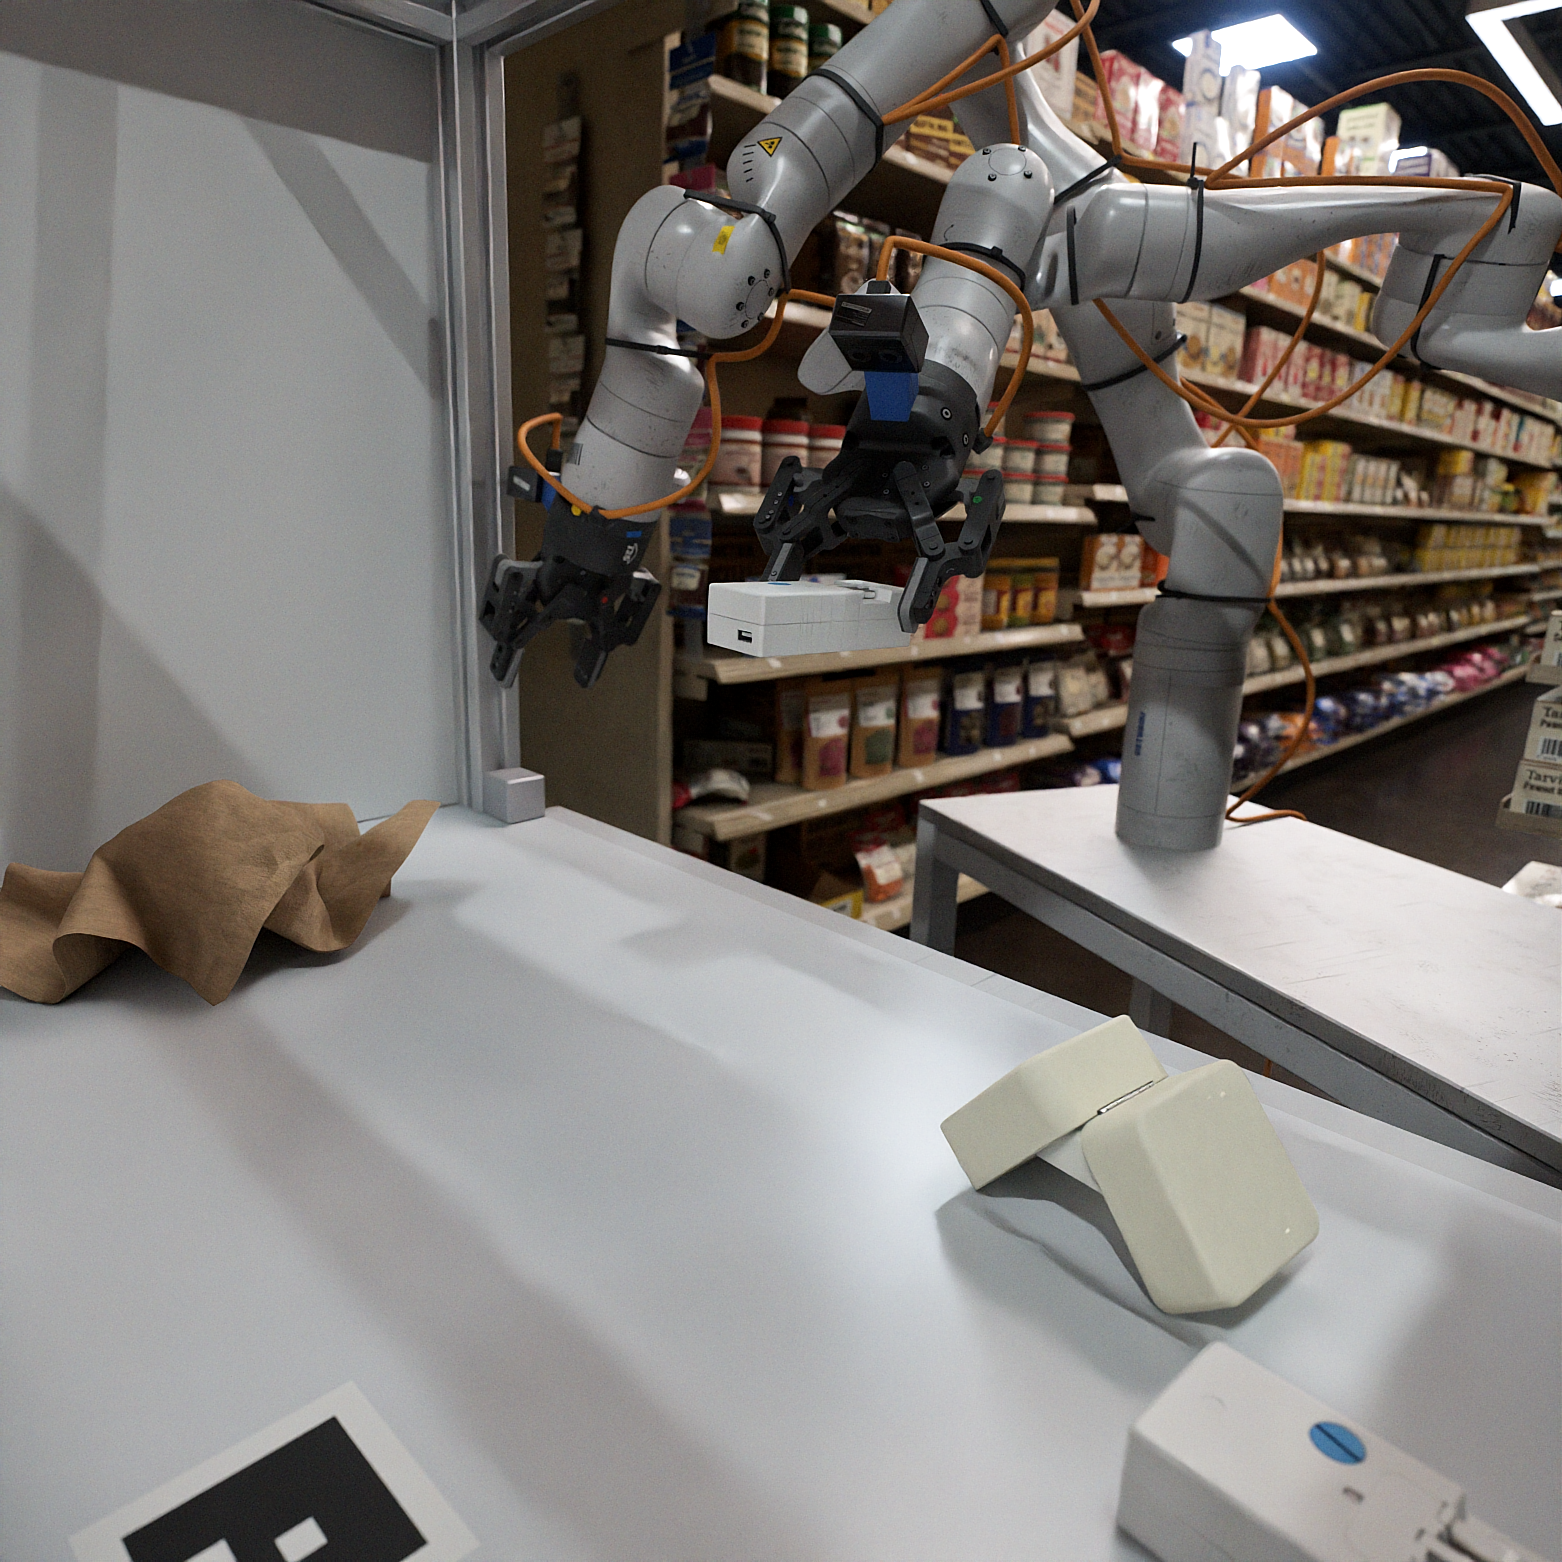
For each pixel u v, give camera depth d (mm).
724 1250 395
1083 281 729
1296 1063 648
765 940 673
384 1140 453
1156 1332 363
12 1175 421
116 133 673
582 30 1746
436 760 915
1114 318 775
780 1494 299
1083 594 2672
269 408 768
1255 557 868
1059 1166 400
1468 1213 432
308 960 620
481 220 818
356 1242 391
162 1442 307
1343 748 4385
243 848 589
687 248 668
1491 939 750
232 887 574
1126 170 2754
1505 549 5928
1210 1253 354
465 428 836
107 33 660
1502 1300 384
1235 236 697
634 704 1922
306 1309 359
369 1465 302
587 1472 303
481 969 617
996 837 939
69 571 702
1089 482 3150
